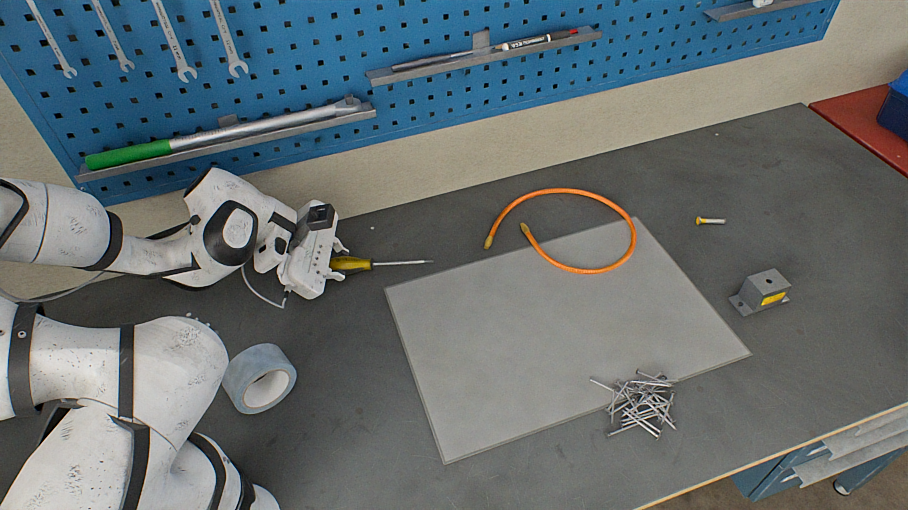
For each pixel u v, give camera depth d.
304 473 0.886
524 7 1.039
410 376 0.994
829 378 0.958
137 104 0.935
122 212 1.085
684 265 1.139
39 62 0.847
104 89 0.902
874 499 1.627
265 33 0.923
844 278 1.100
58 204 0.752
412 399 0.964
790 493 1.647
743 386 0.955
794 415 0.917
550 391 0.960
